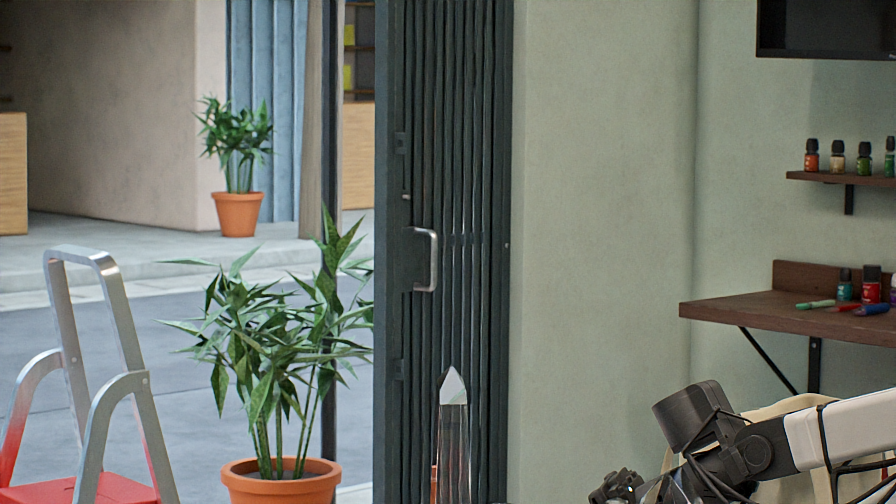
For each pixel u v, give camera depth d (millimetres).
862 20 4081
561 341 4510
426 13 4191
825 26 4149
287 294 5574
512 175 4402
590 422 4607
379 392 4207
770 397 4679
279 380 5646
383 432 4207
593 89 4508
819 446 1879
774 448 1902
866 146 4328
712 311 4327
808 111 4540
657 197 4702
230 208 15173
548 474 4521
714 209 4759
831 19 4136
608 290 4608
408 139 4183
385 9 4105
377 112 4146
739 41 4667
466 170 4312
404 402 4246
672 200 4742
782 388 4651
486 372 4414
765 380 4686
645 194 4670
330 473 5742
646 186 4670
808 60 4529
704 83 4752
